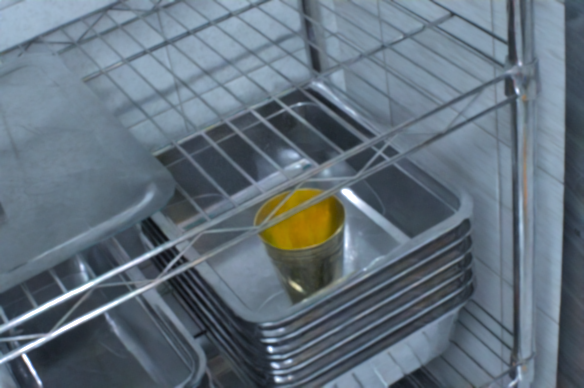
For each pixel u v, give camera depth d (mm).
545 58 916
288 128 1218
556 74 912
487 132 1063
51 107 924
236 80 1220
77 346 1094
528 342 1082
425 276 989
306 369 978
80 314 1133
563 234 1015
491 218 1135
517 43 853
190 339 940
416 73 1139
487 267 1193
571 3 845
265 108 1193
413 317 1010
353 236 1133
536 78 874
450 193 1017
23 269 745
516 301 1049
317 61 1236
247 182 1217
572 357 1102
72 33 1075
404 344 1053
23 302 1128
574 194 967
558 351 1125
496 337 1170
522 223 977
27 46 1045
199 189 1187
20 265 755
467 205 993
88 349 1088
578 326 1064
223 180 1199
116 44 1110
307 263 961
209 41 1173
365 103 1286
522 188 950
